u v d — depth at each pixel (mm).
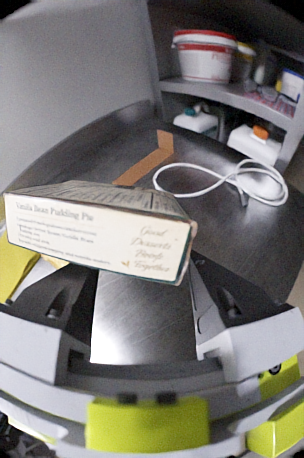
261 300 57
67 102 288
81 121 360
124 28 174
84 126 363
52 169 372
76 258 74
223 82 323
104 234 70
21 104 204
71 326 50
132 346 189
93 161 392
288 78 198
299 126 188
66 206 65
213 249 240
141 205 72
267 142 356
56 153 350
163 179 321
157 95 423
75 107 315
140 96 417
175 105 539
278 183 284
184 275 228
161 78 398
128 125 449
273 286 195
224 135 672
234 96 261
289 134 224
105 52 225
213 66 269
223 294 66
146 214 66
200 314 73
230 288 68
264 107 227
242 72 338
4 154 254
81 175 371
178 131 414
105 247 72
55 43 127
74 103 304
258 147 364
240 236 242
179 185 308
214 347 52
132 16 139
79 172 379
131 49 251
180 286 221
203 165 329
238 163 323
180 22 196
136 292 226
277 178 282
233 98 268
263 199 269
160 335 193
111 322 208
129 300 221
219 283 72
